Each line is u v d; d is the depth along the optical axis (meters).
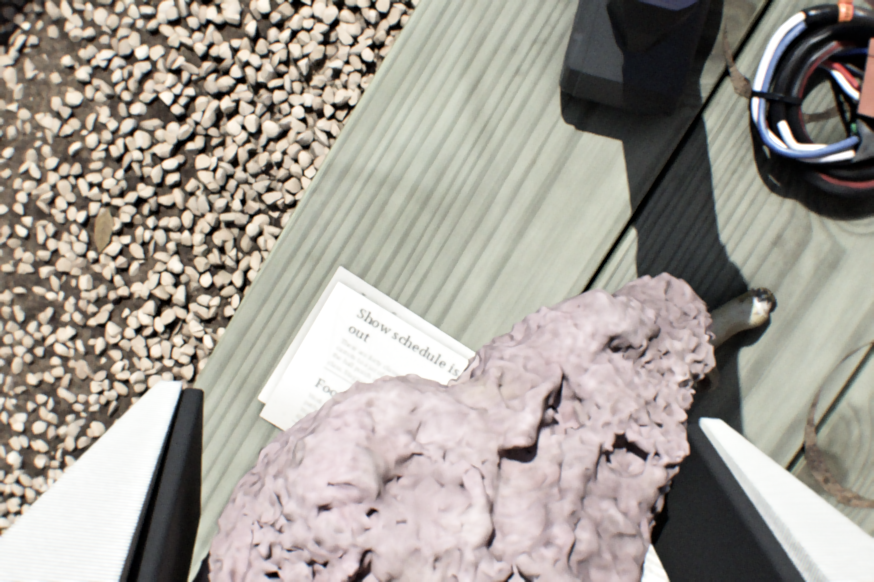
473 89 0.383
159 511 0.063
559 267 0.394
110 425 1.234
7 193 1.185
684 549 0.083
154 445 0.069
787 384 0.397
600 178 0.386
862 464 0.402
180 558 0.070
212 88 1.141
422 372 0.403
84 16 1.140
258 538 0.065
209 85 1.140
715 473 0.079
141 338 1.209
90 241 1.195
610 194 0.387
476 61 0.380
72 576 0.052
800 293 0.390
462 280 0.397
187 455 0.071
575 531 0.065
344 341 0.402
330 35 1.133
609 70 0.353
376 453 0.064
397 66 0.383
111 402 1.233
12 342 1.224
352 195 0.393
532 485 0.069
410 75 0.383
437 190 0.391
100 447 0.067
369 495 0.063
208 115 1.146
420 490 0.066
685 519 0.084
